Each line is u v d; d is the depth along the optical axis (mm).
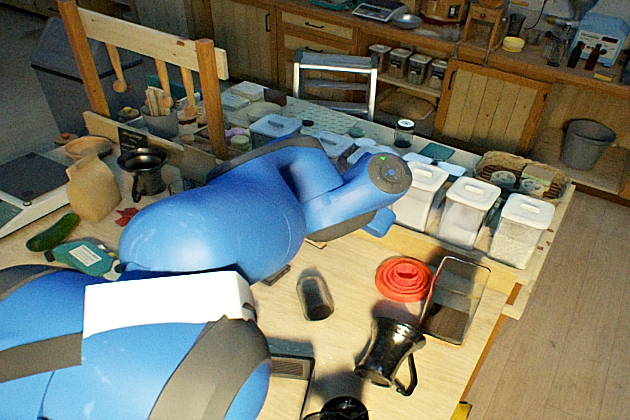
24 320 312
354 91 3377
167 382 296
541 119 2986
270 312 1118
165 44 1352
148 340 311
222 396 302
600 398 1959
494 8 2668
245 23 3410
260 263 408
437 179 1276
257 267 406
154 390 295
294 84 2589
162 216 360
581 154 3064
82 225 1278
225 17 3453
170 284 339
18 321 312
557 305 2339
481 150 3201
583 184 3112
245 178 484
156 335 315
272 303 1139
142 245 355
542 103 2836
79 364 296
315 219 671
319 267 1247
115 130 1546
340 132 1988
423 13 3110
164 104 1545
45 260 1171
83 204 1253
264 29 3371
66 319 313
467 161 1917
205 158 1307
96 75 1556
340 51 3216
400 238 1281
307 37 3253
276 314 1115
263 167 522
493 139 3121
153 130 1780
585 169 3155
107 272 1121
